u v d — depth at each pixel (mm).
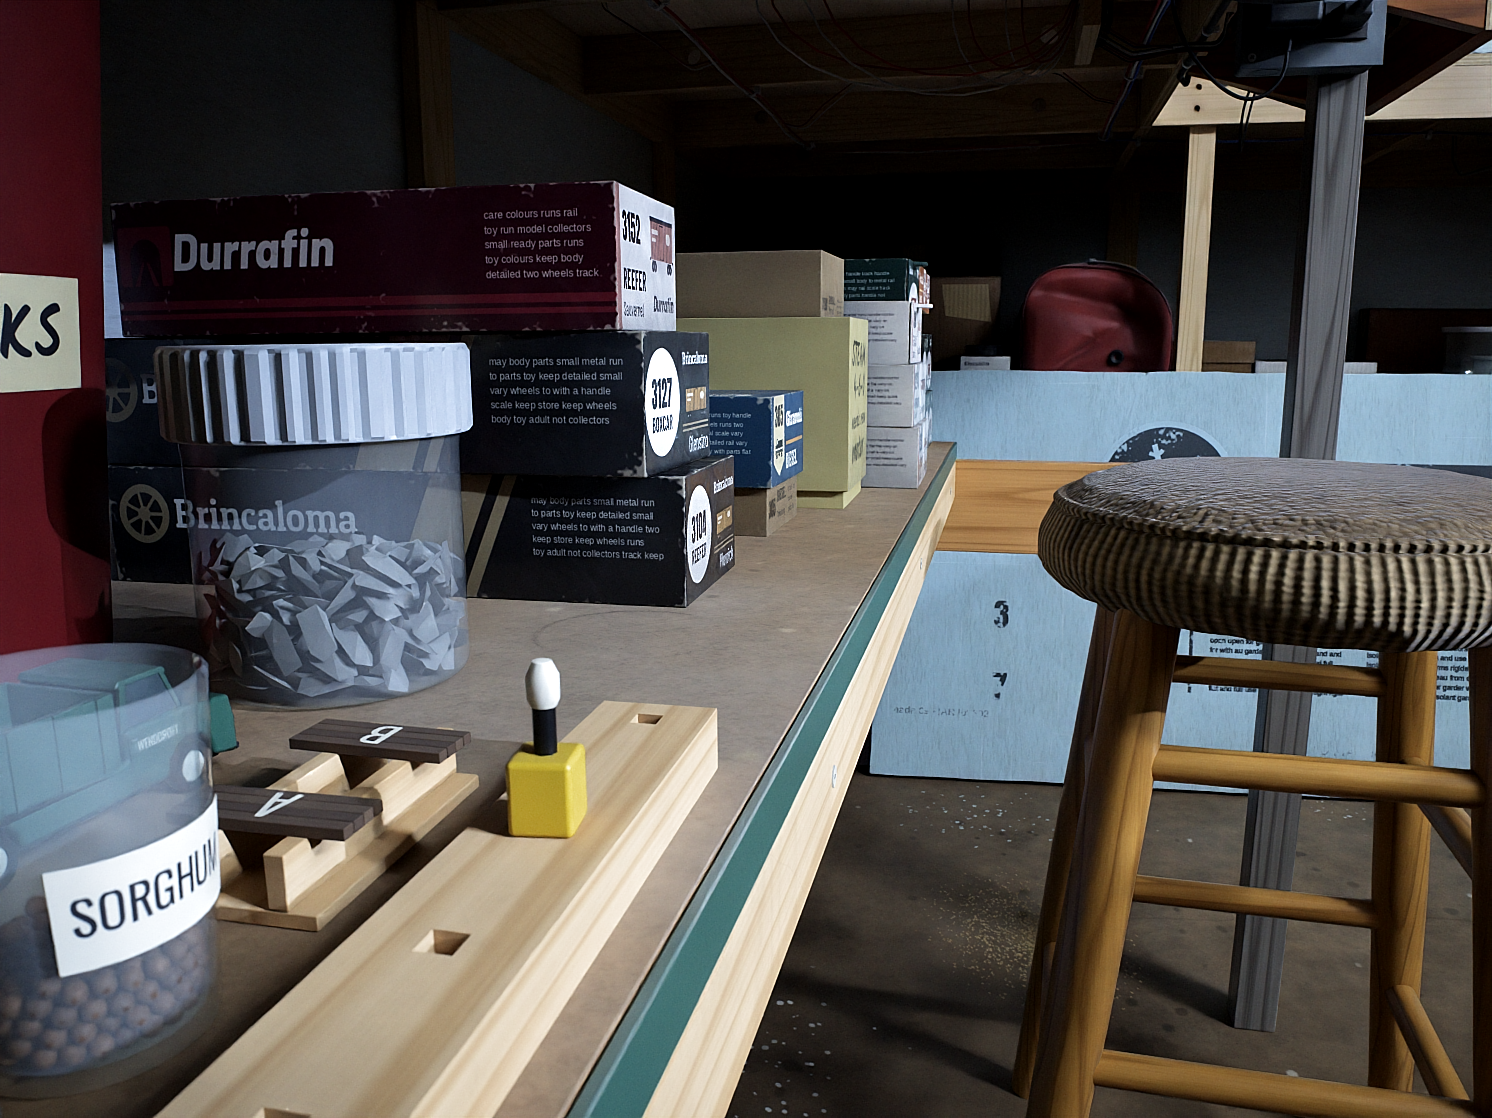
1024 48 1304
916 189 2452
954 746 1653
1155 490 636
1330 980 1125
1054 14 1289
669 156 1798
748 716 281
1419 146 2173
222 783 238
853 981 1137
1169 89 1398
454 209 378
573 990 161
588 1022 154
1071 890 649
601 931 173
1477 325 2181
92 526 316
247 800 191
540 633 363
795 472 585
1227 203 2333
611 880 177
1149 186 2344
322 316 395
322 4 917
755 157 2158
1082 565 636
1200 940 1208
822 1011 1086
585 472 388
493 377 390
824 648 344
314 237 389
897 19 1329
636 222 391
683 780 218
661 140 1762
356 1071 121
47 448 292
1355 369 1987
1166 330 1786
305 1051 125
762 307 621
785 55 1367
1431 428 1541
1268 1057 1004
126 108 717
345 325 394
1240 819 1516
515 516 403
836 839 1467
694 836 213
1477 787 584
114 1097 137
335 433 269
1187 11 1205
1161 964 1162
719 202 2190
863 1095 962
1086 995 642
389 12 1017
